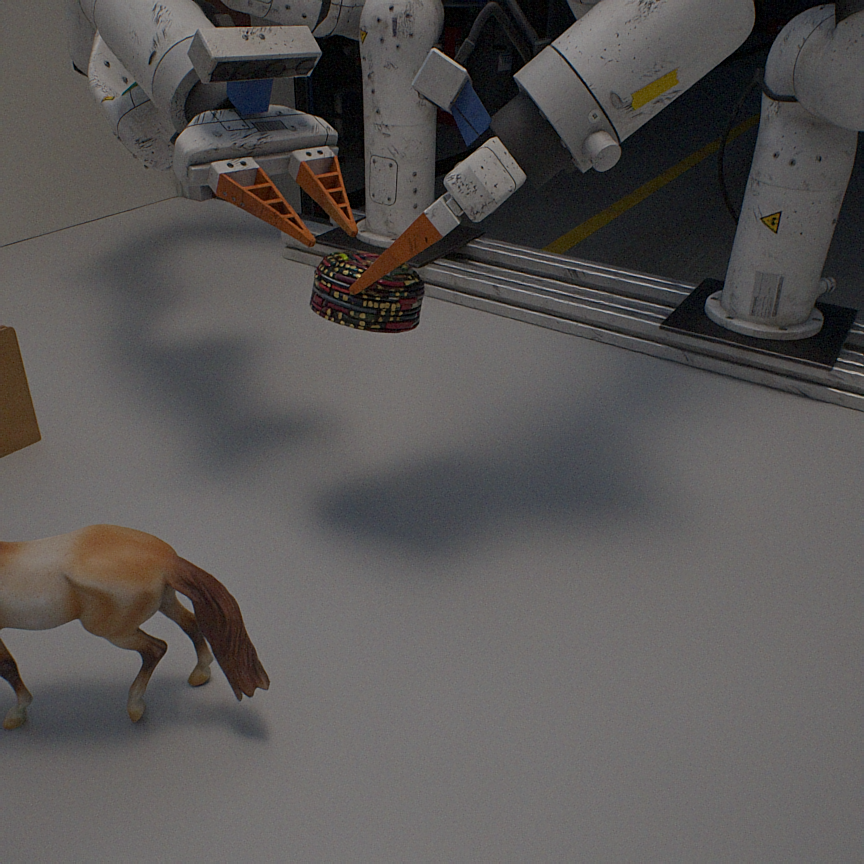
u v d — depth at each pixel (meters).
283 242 1.236
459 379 0.867
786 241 0.823
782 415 0.817
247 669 0.461
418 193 1.068
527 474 0.716
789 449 0.762
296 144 0.603
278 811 0.436
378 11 0.946
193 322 0.976
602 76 0.472
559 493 0.693
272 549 0.621
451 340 0.950
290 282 1.095
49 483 0.688
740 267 0.867
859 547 0.640
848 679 0.525
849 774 0.464
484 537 0.640
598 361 0.912
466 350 0.928
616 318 0.930
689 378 0.882
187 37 0.592
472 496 0.686
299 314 1.004
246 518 0.653
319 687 0.509
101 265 1.133
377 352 0.918
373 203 1.082
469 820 0.435
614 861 0.417
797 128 0.787
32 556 0.426
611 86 0.474
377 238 1.088
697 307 0.934
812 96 0.726
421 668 0.524
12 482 0.688
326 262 0.542
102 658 0.525
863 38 0.662
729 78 8.228
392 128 1.019
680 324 0.891
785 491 0.704
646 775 0.461
